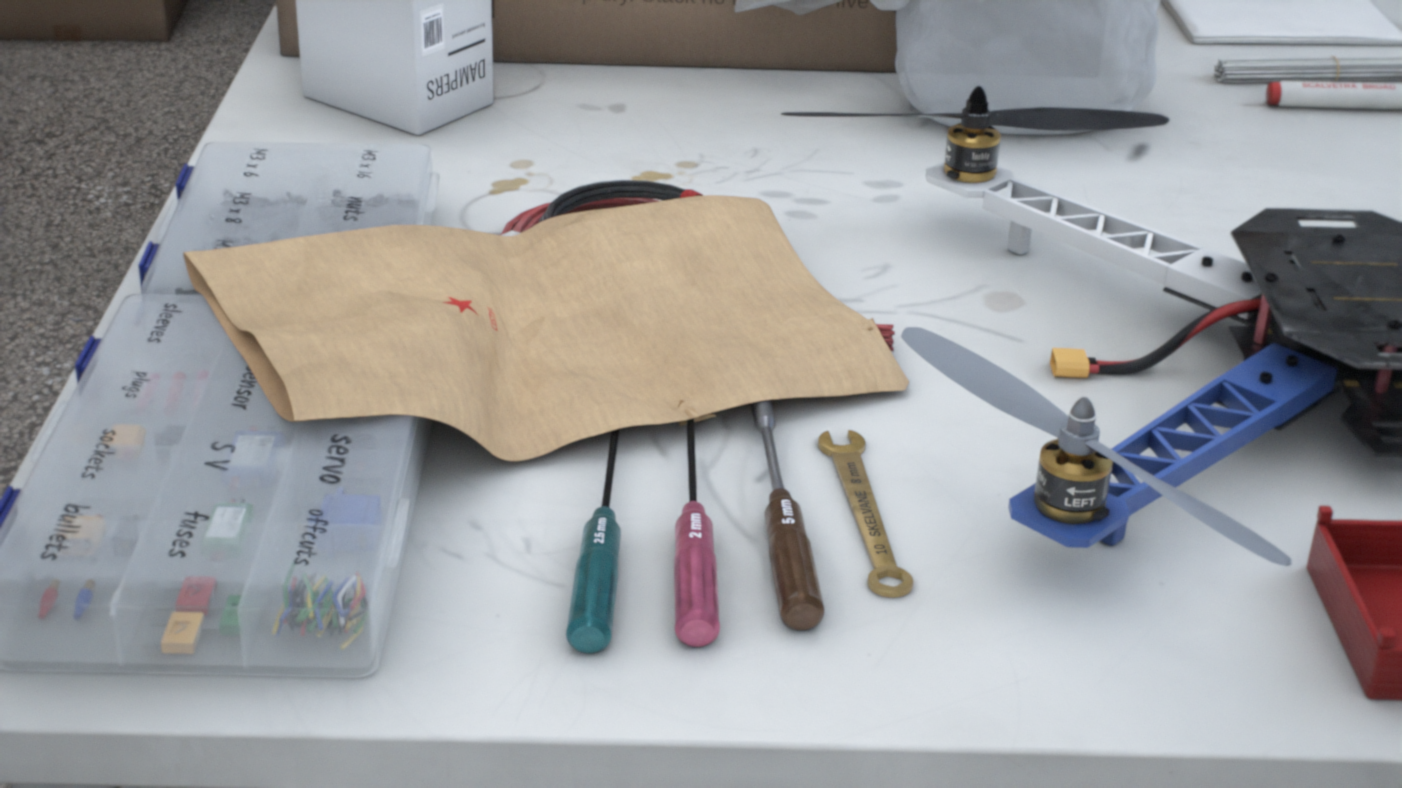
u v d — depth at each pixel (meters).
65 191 2.838
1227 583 0.789
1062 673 0.736
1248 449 0.878
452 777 0.703
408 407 0.802
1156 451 0.825
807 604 0.745
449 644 0.740
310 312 0.866
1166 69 1.284
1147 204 1.101
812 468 0.853
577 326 0.932
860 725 0.706
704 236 0.981
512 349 0.906
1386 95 1.224
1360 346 0.850
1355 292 0.894
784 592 0.752
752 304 0.943
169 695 0.709
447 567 0.782
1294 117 1.219
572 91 1.220
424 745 0.695
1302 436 0.889
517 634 0.746
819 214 1.076
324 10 1.155
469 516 0.813
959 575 0.788
